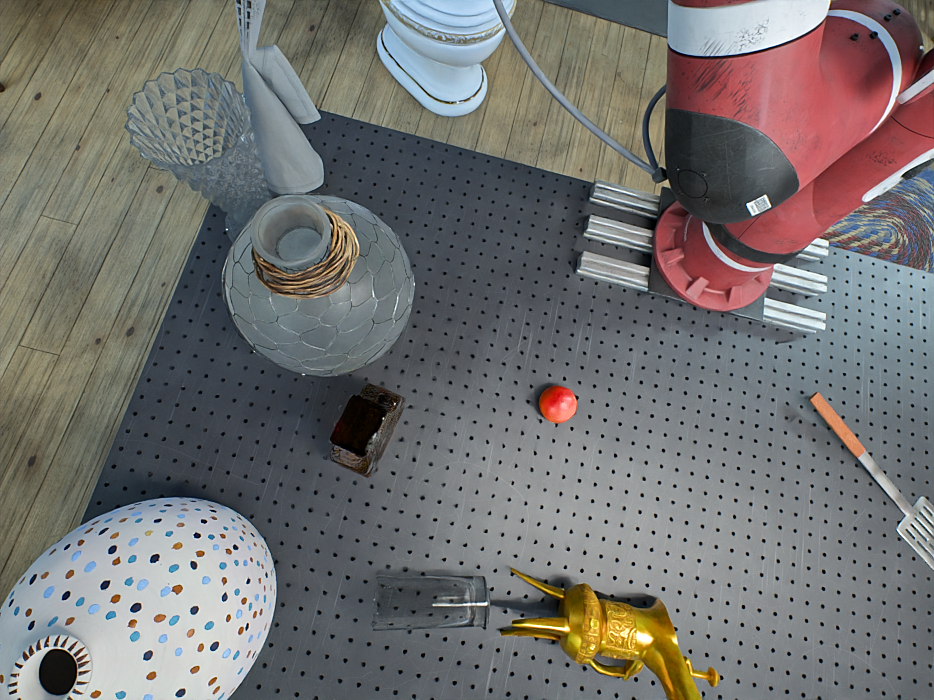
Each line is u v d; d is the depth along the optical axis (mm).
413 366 714
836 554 718
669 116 402
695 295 737
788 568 705
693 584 686
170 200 1597
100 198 1573
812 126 371
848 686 677
